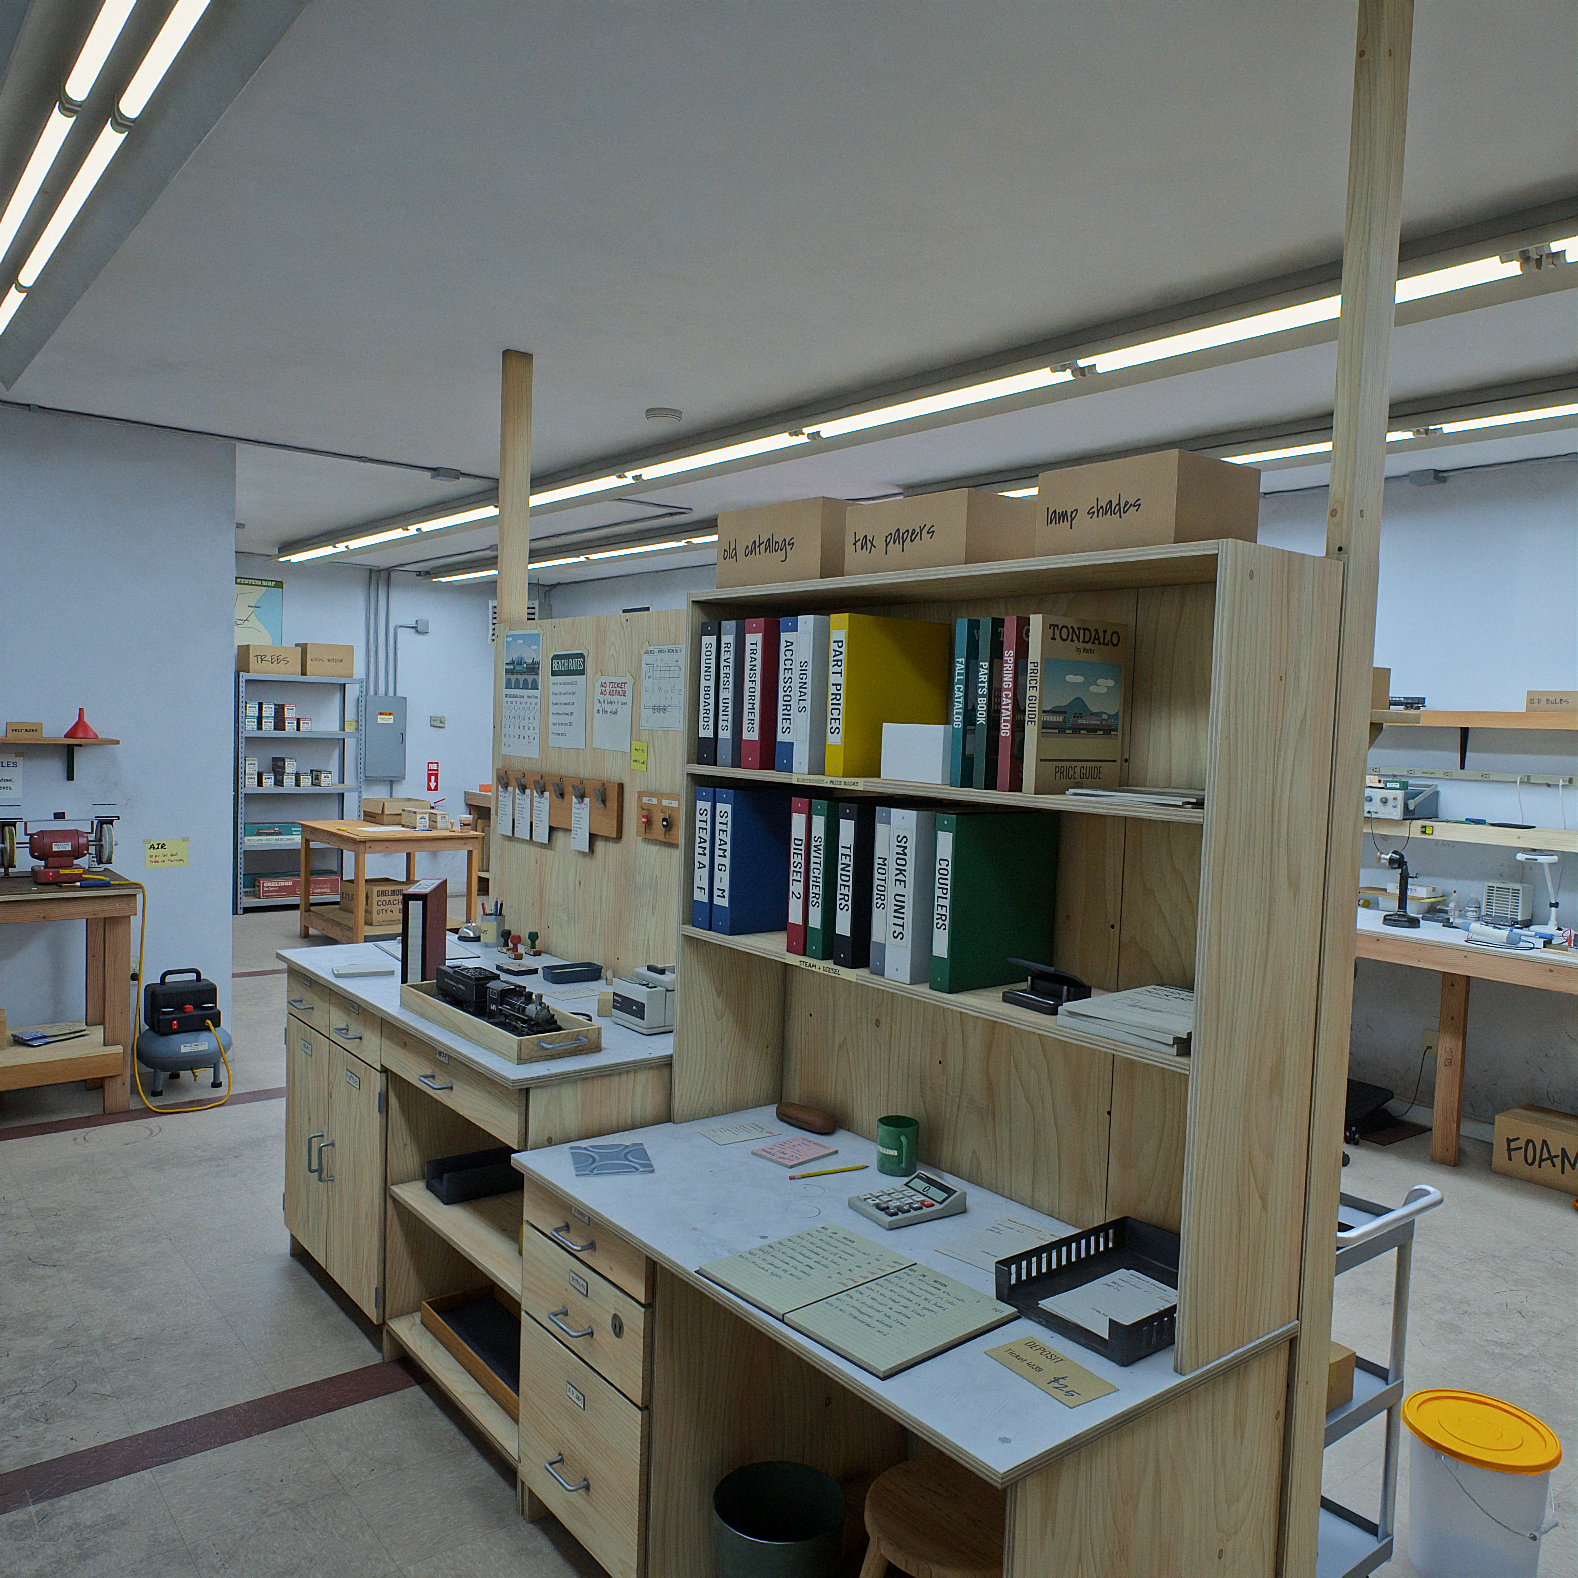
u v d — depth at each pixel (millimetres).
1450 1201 4497
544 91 2287
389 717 10521
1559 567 4965
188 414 5007
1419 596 5390
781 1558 2047
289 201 2833
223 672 5579
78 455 5174
